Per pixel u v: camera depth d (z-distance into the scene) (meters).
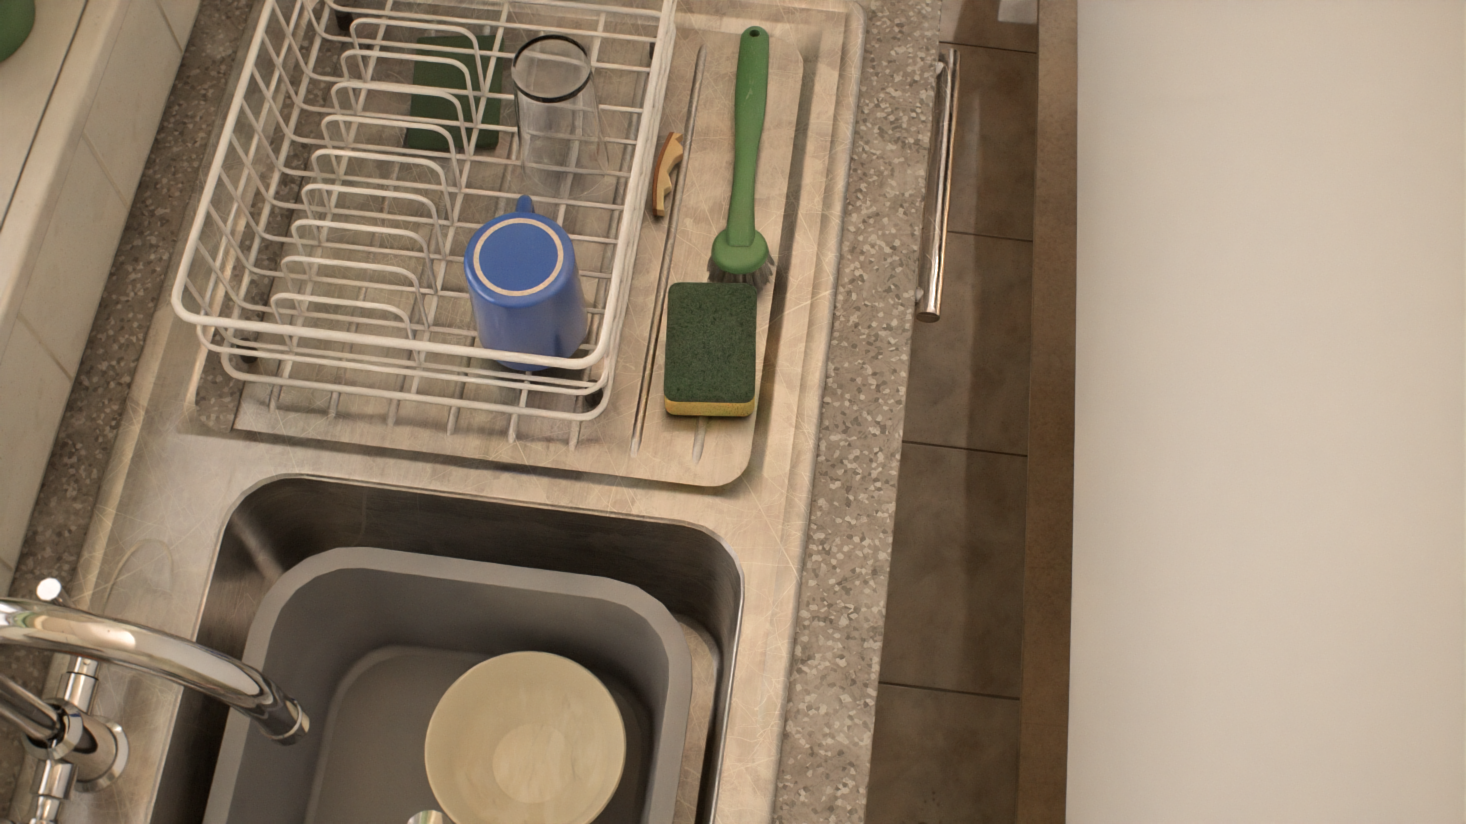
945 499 2.144
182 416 1.195
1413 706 0.529
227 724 1.132
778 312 1.234
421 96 1.313
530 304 1.106
